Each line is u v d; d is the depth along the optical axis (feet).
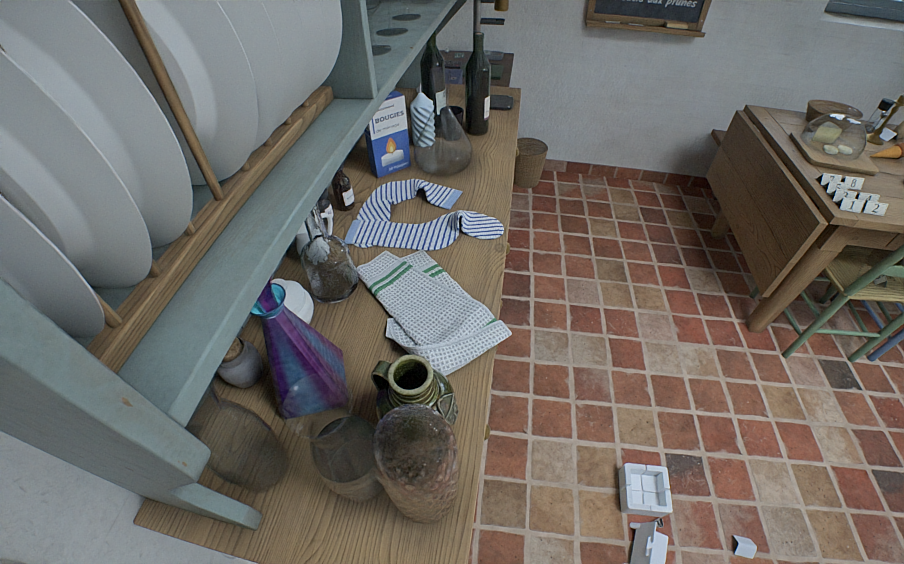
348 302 2.608
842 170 4.598
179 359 0.879
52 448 1.139
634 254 7.147
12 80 0.504
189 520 1.726
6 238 0.525
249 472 1.884
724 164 6.290
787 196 4.651
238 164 1.226
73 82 0.647
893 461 4.498
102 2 0.791
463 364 2.250
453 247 2.927
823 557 3.877
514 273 6.887
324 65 1.576
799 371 5.441
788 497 4.320
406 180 3.480
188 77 0.935
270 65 1.106
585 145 8.373
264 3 1.097
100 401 0.611
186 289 1.026
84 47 0.613
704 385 5.373
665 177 8.530
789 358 5.595
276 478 1.868
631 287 6.630
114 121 0.715
